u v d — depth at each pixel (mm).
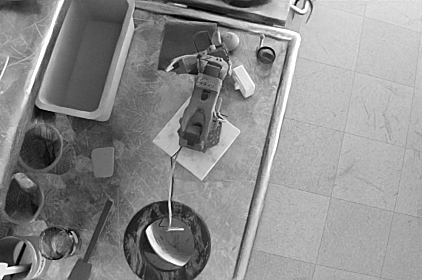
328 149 2015
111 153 1124
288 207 1968
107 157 1122
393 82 2073
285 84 1137
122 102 1153
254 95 1153
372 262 1916
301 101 2059
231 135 1117
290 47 1159
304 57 2100
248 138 1132
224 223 1093
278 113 1123
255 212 1077
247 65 1169
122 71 1169
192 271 1057
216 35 1039
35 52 675
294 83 2075
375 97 2060
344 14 2142
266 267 1919
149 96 1155
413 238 1932
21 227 1093
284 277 1910
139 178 1115
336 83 2074
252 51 1176
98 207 1102
